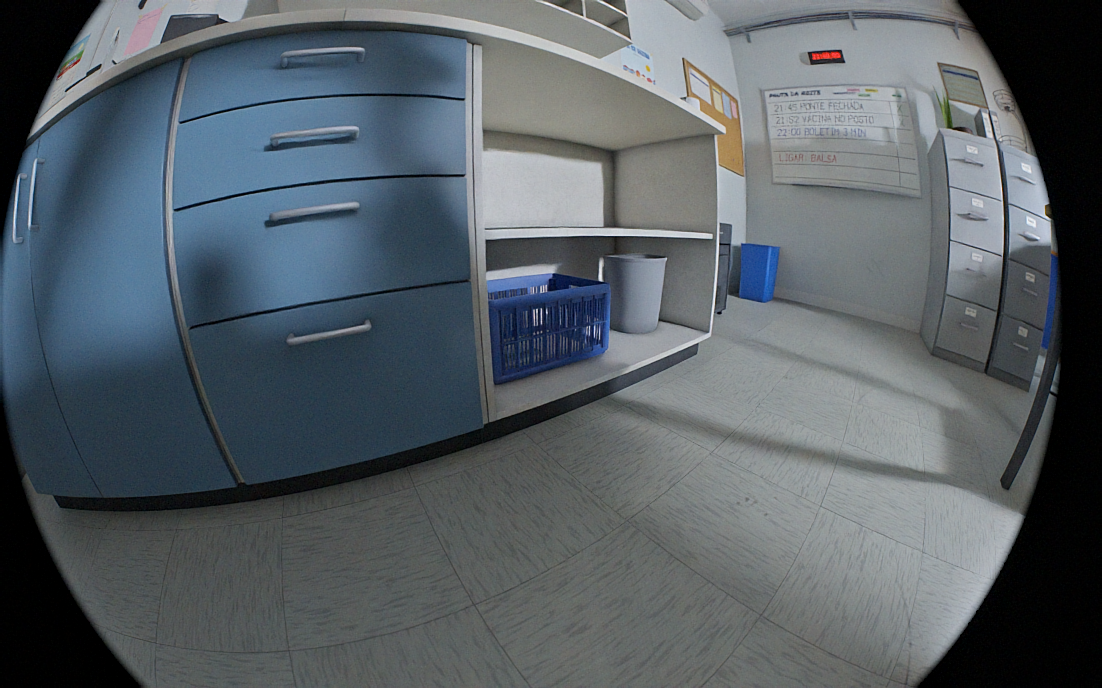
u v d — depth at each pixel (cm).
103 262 18.4
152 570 16.3
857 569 22.7
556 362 88.8
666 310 130.7
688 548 40.9
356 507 51.0
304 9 51.3
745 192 232.6
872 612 13.5
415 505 53.6
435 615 31.7
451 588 36.7
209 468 34.8
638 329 115.9
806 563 29.6
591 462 66.3
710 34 173.8
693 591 32.7
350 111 38.7
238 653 14.0
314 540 40.9
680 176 111.3
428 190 49.0
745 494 49.5
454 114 47.7
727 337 139.3
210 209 30.3
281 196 36.6
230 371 36.6
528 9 76.9
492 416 67.8
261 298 38.1
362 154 41.8
